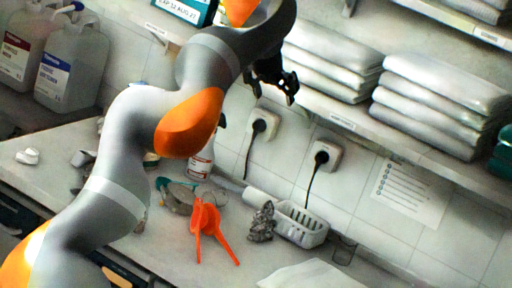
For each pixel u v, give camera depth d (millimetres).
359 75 2962
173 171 3427
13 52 3614
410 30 3076
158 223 3101
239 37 2499
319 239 3233
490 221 3060
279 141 3372
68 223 2322
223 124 3331
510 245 3044
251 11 2560
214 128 2414
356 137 3227
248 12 2564
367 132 2873
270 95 3354
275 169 3402
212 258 3006
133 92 2429
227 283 2909
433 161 2791
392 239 3237
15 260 2315
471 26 2661
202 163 3379
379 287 3115
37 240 2319
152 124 2373
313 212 3362
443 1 2734
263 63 2699
